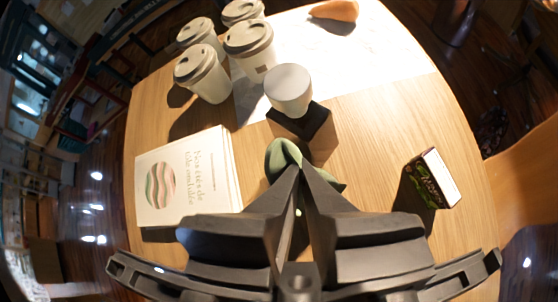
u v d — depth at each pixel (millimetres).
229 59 417
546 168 227
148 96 454
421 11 1249
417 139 288
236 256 53
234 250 51
